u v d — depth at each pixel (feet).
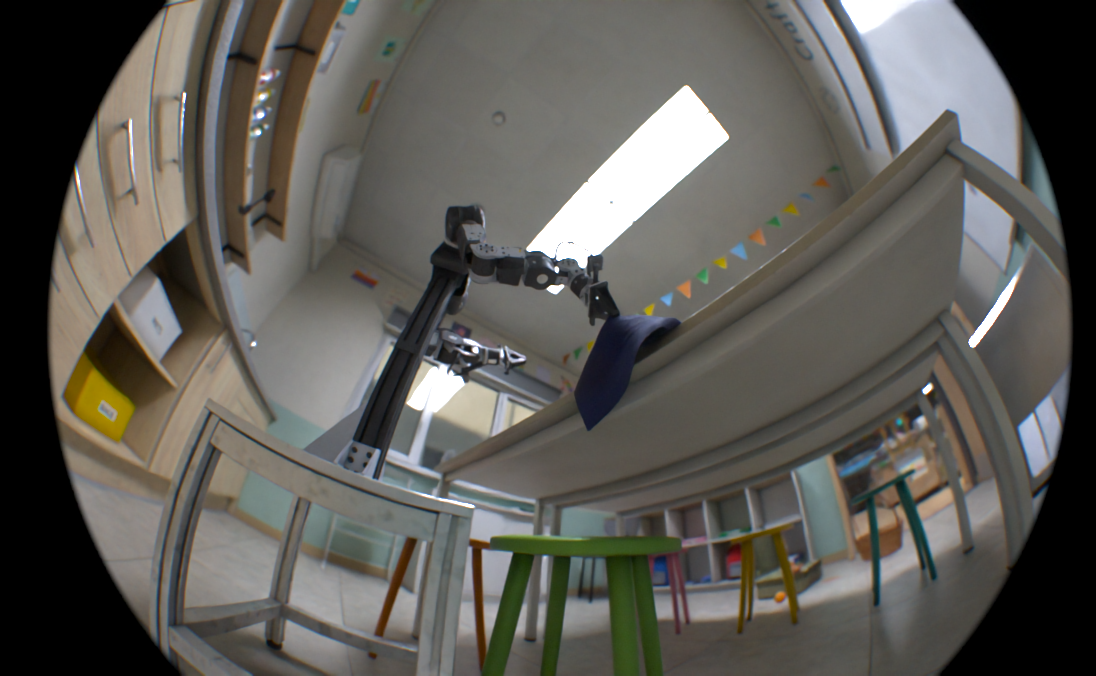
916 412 18.916
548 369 12.714
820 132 5.334
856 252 0.826
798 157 6.127
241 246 3.155
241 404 3.209
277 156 3.106
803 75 4.039
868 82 2.219
